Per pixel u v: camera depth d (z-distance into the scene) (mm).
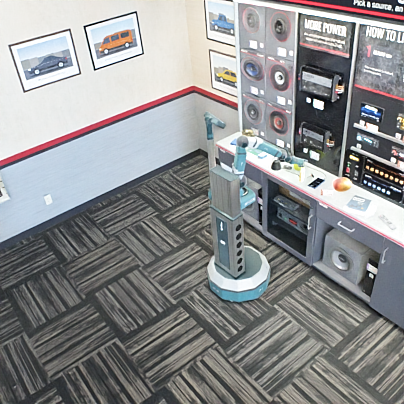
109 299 4016
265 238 4475
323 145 3569
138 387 3273
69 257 4536
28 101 4216
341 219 3391
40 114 4348
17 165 4435
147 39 4706
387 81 2904
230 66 4617
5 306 4066
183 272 4203
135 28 4548
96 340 3659
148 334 3658
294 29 3351
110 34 4410
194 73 5238
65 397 3260
